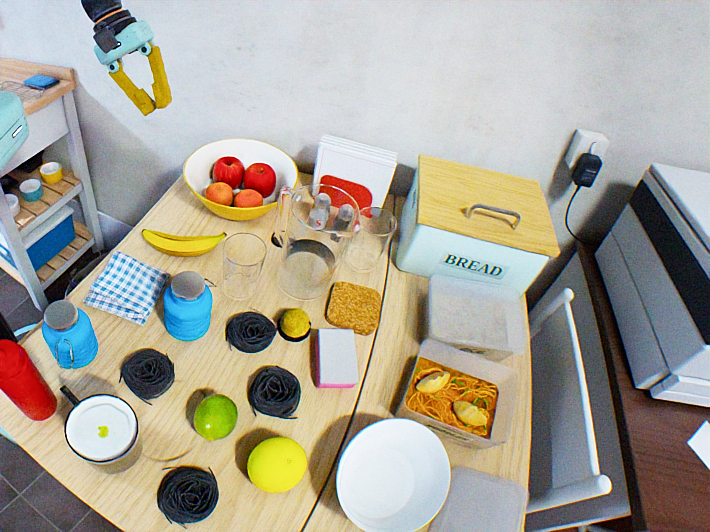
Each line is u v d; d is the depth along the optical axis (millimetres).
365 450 244
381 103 625
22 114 595
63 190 1335
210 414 332
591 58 283
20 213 1244
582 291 261
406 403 273
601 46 262
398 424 237
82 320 468
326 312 459
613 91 254
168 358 452
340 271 524
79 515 602
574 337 178
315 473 251
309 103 739
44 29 1242
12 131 559
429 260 431
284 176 725
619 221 223
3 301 1387
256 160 808
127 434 304
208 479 276
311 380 371
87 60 1164
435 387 263
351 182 625
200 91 929
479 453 163
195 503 255
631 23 203
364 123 665
